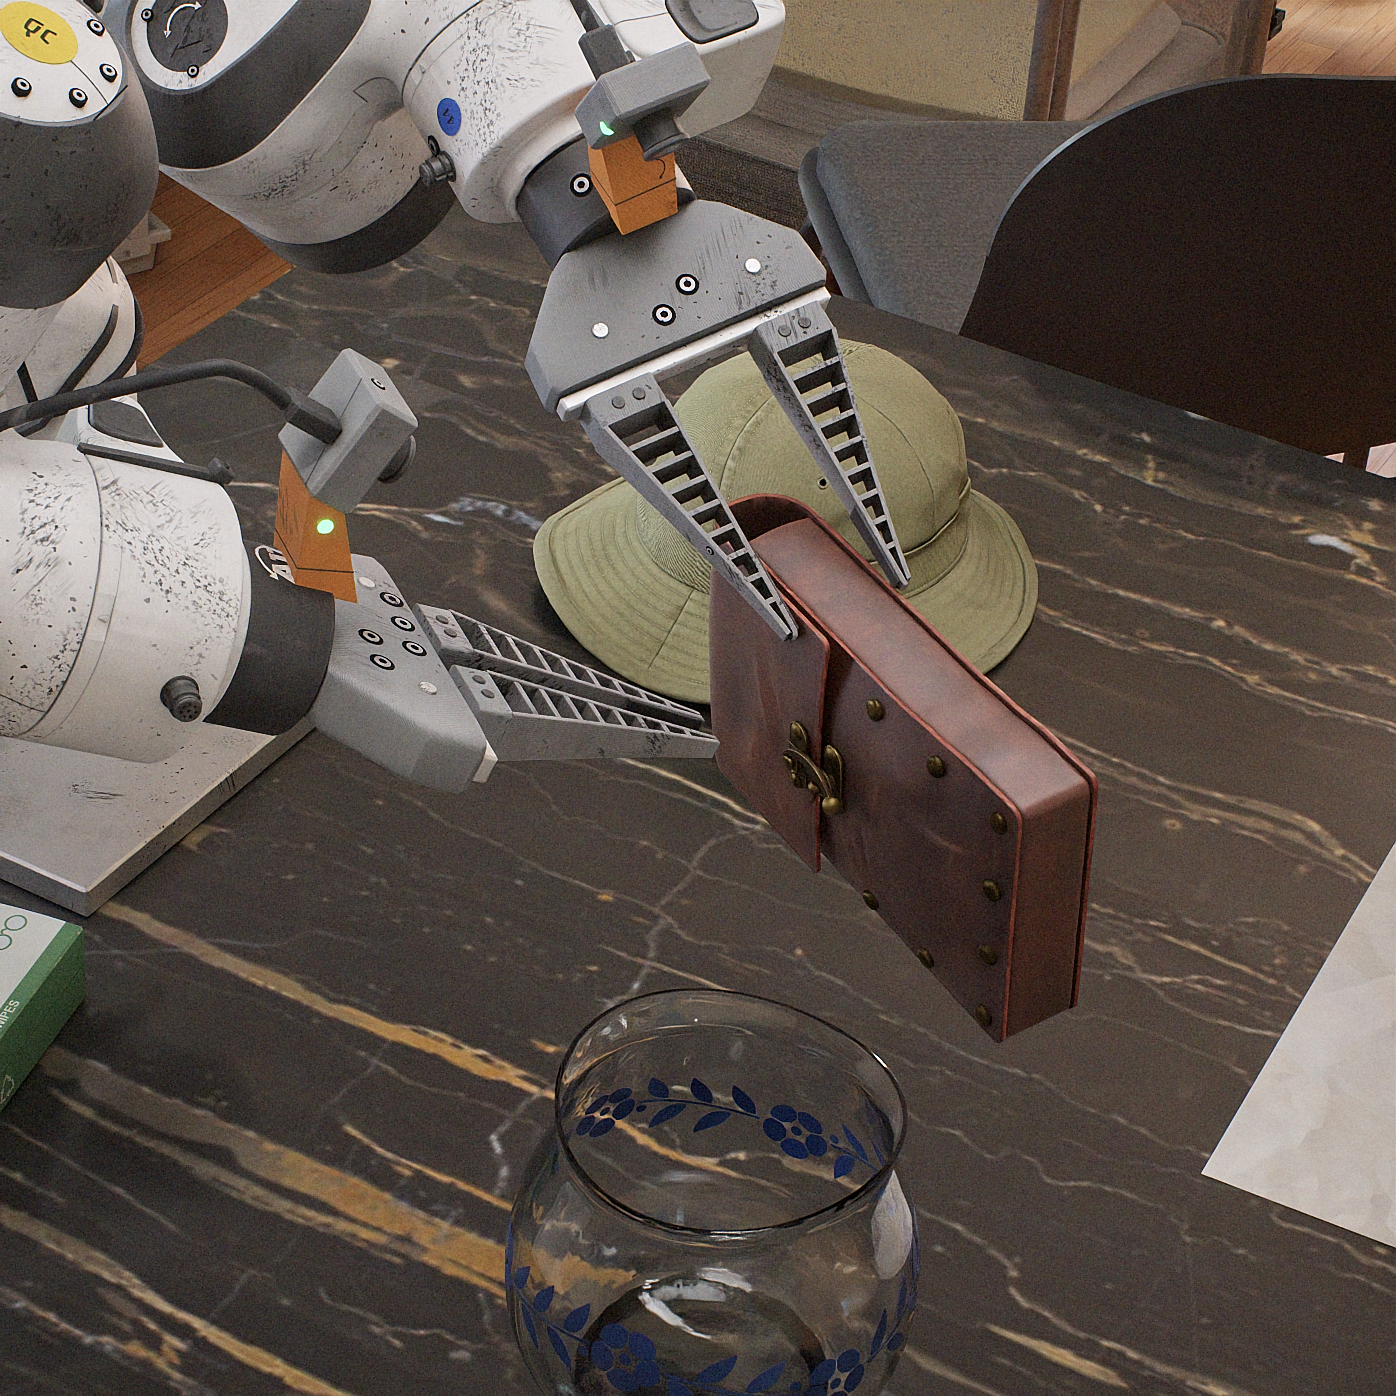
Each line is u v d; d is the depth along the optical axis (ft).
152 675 3.281
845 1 11.867
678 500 3.892
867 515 3.901
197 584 3.289
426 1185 5.031
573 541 6.270
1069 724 6.073
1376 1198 5.138
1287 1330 4.906
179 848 5.629
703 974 5.458
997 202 8.777
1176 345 7.690
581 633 6.138
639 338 3.911
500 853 5.673
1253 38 12.404
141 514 3.279
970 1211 5.061
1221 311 7.605
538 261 7.315
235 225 12.209
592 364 3.888
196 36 3.986
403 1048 5.270
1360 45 14.079
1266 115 7.161
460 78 3.932
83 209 3.150
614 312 3.917
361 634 3.509
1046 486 6.714
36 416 3.219
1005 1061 5.336
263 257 12.034
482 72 3.917
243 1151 5.064
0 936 5.201
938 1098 5.257
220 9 3.980
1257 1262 5.014
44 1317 4.770
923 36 11.678
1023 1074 5.314
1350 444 8.044
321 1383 4.705
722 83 4.085
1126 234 7.440
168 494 3.320
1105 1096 5.285
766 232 3.991
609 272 3.935
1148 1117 5.253
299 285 7.165
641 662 6.095
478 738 3.436
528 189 3.960
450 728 3.424
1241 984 5.524
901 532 6.067
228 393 6.796
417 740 3.411
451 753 3.425
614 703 3.731
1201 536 6.603
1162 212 7.384
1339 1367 4.854
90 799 5.622
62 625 3.220
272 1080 5.192
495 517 6.495
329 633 3.423
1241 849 5.812
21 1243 4.882
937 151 8.959
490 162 3.944
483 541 6.426
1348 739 6.092
